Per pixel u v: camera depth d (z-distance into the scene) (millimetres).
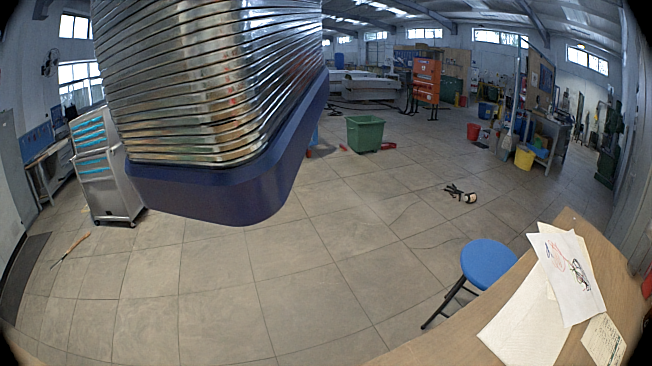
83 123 1199
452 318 294
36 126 1543
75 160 1269
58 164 2065
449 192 2122
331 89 7281
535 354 178
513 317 259
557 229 422
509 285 322
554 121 2214
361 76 7409
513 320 254
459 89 6688
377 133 2873
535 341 199
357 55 20661
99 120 1237
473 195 1936
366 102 6019
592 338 119
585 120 4660
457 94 6408
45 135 1863
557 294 254
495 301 301
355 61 11555
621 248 248
